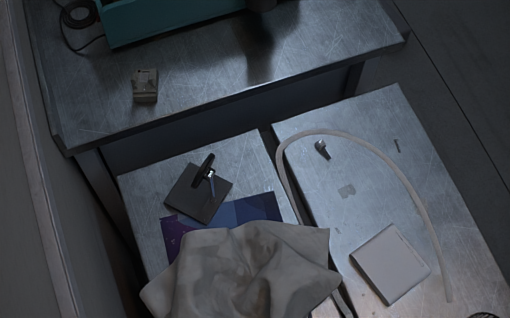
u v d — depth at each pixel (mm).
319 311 917
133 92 1007
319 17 1124
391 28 1119
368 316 915
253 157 1032
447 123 1957
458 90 2018
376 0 1149
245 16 1119
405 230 980
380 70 2042
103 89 1038
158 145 1226
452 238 976
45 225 626
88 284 817
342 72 1254
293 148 1042
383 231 958
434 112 1974
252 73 1061
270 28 1108
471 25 2154
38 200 638
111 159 1200
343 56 1084
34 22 1053
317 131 1055
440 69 2055
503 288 938
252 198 995
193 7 1055
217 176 1001
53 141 941
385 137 1057
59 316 578
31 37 1014
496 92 2022
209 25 1107
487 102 2001
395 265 932
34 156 662
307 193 1005
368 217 989
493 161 1899
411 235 976
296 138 1050
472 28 2148
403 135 1060
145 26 1049
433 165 1035
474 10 2189
